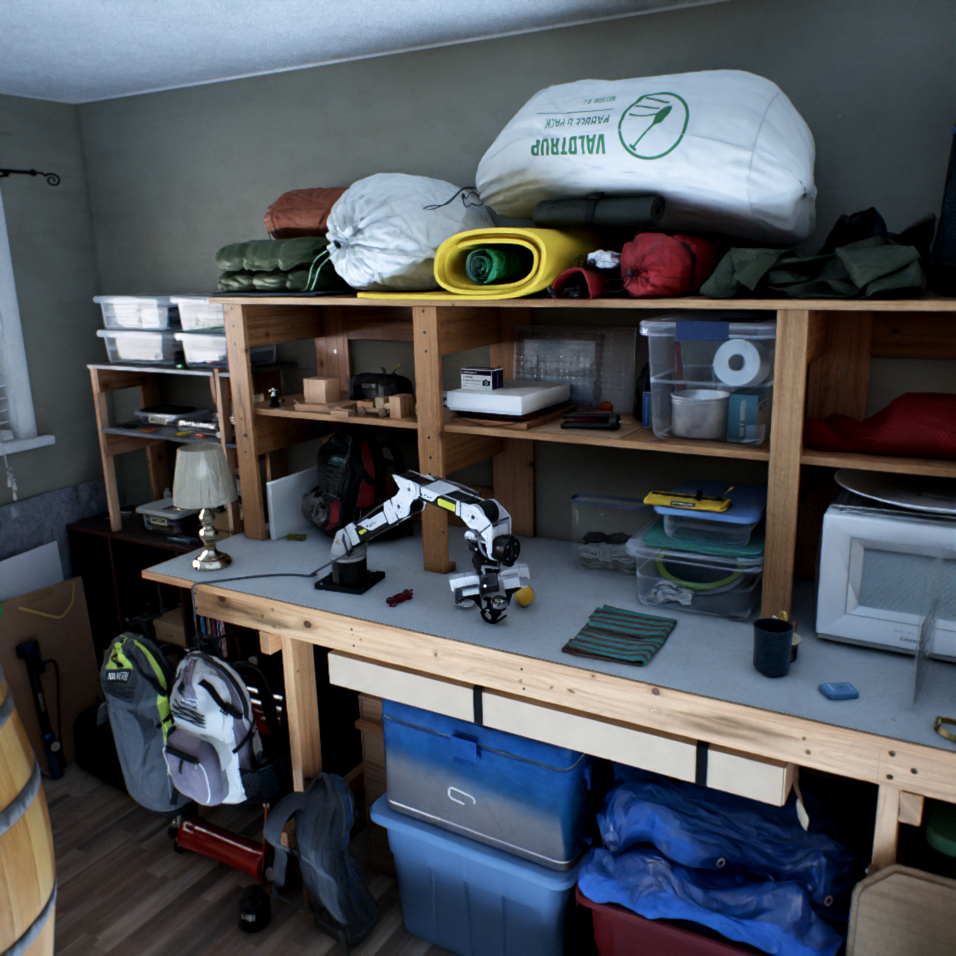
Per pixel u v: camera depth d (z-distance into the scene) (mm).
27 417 3300
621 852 2074
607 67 2339
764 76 2157
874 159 2081
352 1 2110
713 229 2155
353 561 2359
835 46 2068
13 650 3196
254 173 3004
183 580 2475
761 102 1879
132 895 2684
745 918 1870
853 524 1880
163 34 2376
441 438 2368
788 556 1973
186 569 2558
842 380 2205
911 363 2139
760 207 1931
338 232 2278
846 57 2062
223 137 3036
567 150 2052
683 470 2486
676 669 1880
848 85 2073
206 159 3096
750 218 1995
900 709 1697
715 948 1910
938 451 1840
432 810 2327
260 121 2943
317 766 2563
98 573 3574
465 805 2262
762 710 1707
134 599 3457
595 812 2248
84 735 3273
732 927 1889
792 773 1864
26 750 2158
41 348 3338
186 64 2752
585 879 2029
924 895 1644
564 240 2123
